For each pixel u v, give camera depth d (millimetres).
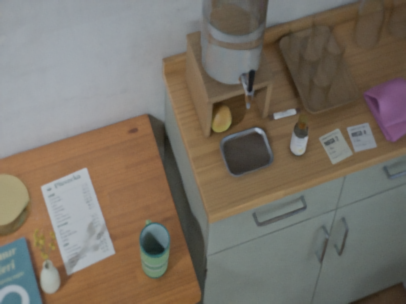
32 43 2173
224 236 2326
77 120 2448
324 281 2790
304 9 2511
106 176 2415
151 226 2221
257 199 2230
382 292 3149
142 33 2308
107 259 2278
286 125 2365
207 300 2548
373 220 2624
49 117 2391
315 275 2731
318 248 2605
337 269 2766
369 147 2345
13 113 2322
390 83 2420
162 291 2240
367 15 2609
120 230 2327
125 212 2358
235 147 2308
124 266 2271
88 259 2270
